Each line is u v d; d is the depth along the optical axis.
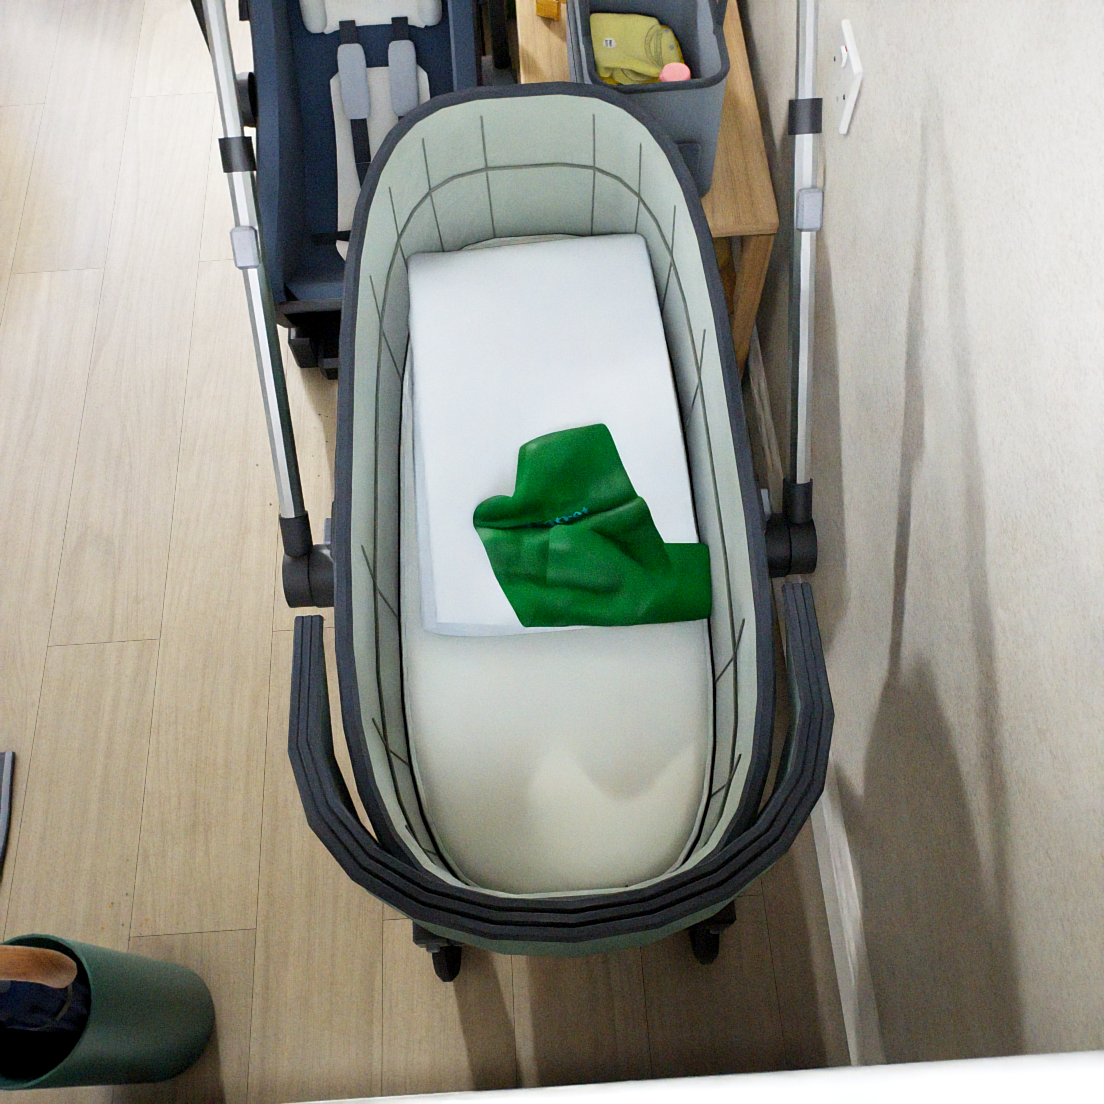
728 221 1.460
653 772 0.994
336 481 0.917
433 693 1.032
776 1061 1.426
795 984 1.465
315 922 1.518
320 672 0.833
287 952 1.502
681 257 1.086
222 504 1.813
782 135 1.521
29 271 2.043
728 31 1.620
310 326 1.867
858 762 1.345
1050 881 0.828
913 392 1.059
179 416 1.892
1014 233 0.816
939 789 1.060
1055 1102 0.358
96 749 1.636
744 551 0.890
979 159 0.869
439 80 1.874
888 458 1.149
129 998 1.197
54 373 1.939
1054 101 0.741
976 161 0.875
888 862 1.246
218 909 1.530
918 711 1.107
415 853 0.789
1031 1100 0.359
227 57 1.005
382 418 1.094
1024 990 0.890
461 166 1.179
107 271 2.038
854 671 1.336
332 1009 1.469
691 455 1.129
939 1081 0.362
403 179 1.118
